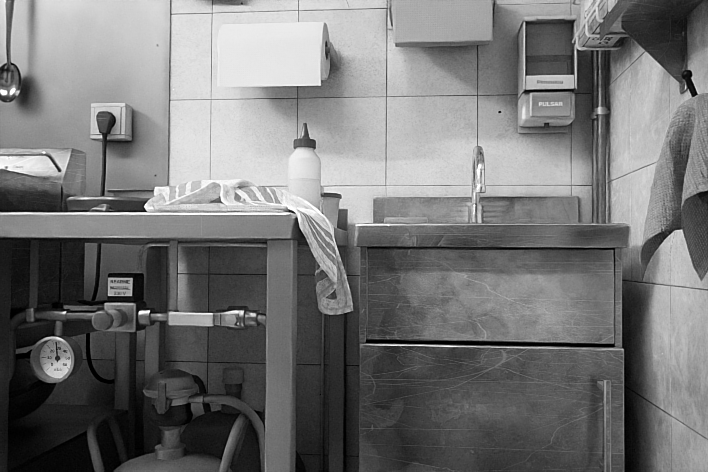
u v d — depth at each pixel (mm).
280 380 891
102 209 1034
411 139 1538
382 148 1544
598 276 1135
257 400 1555
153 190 1257
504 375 1126
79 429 1288
